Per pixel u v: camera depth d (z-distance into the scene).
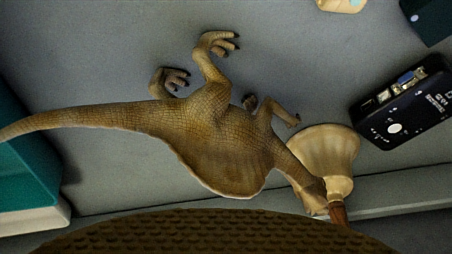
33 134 0.384
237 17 0.324
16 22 0.315
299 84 0.380
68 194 0.487
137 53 0.343
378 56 0.361
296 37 0.341
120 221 0.120
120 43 0.335
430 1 0.298
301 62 0.361
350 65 0.367
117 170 0.459
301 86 0.382
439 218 0.466
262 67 0.363
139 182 0.478
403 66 0.372
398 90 0.369
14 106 0.360
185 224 0.119
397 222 0.471
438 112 0.381
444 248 0.444
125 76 0.361
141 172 0.464
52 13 0.312
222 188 0.271
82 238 0.107
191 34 0.333
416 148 0.462
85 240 0.107
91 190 0.484
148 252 0.102
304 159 0.426
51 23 0.318
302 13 0.325
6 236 0.522
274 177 0.487
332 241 0.110
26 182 0.434
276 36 0.339
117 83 0.366
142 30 0.327
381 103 0.377
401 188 0.472
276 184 0.498
